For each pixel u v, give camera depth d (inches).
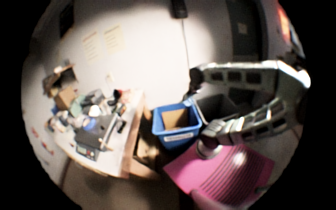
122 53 28.53
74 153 10.27
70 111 22.76
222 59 30.22
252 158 10.21
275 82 3.37
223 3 17.81
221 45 27.39
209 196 7.24
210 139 13.46
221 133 11.62
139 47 27.97
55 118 22.01
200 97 38.93
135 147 39.54
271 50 23.72
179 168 16.29
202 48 28.44
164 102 39.58
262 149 19.68
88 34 22.48
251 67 5.50
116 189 20.30
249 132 7.24
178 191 20.67
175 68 32.21
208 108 40.21
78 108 27.75
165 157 38.83
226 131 10.77
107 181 23.59
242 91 50.41
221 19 21.95
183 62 31.13
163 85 35.48
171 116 40.85
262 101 44.50
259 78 5.20
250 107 49.26
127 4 19.23
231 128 10.37
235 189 5.74
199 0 18.83
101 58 28.50
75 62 27.37
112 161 10.82
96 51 26.78
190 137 29.14
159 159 34.65
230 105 31.09
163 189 22.55
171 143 30.92
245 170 8.68
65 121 19.34
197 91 14.86
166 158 38.20
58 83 29.67
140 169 16.25
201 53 29.39
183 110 39.67
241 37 32.14
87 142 12.10
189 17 22.86
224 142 11.20
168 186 23.81
